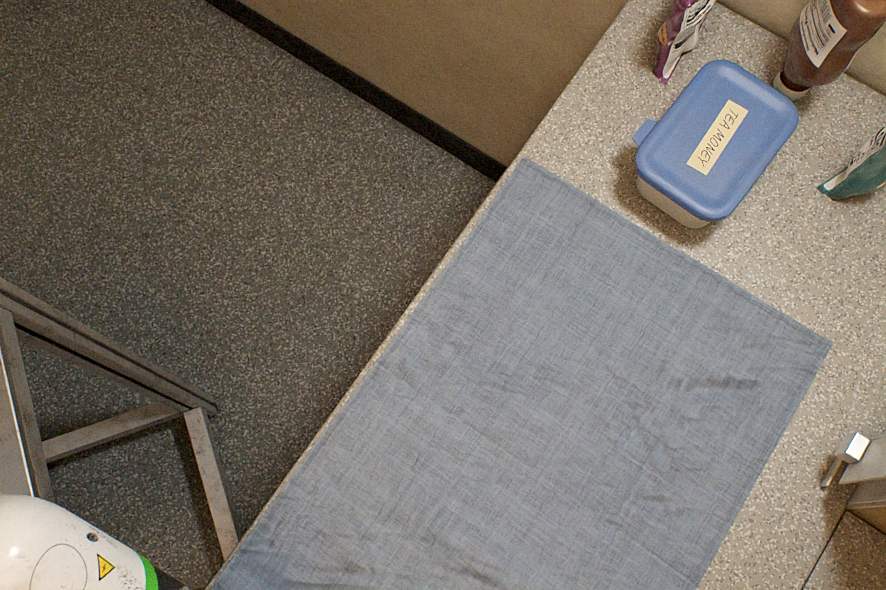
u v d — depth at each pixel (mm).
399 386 921
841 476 891
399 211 1946
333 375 1850
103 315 1893
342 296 1896
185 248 1930
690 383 917
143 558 658
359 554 877
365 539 881
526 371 923
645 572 868
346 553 877
